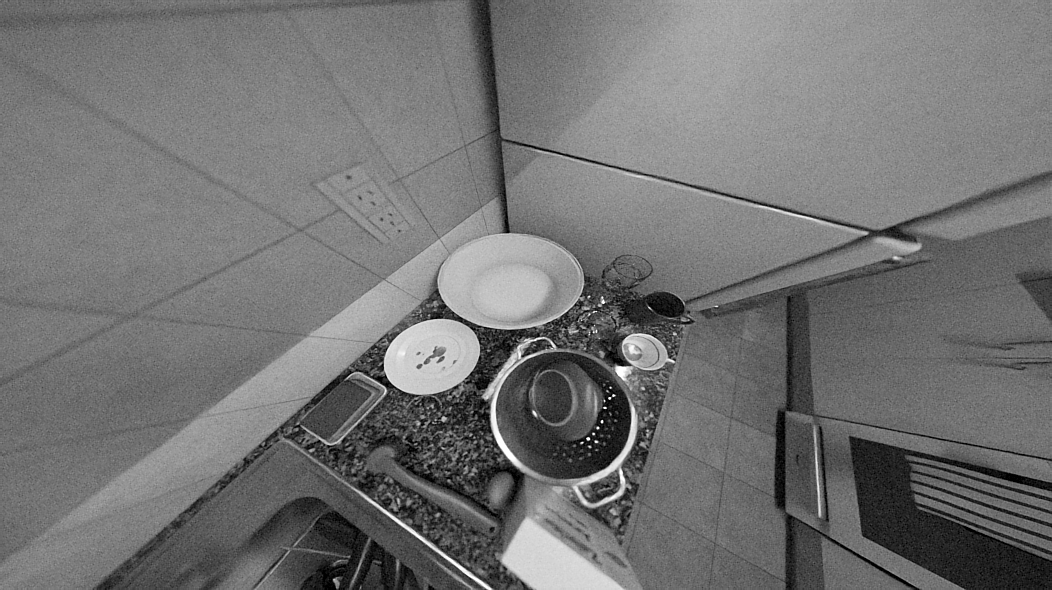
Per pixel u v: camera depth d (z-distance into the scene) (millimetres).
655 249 428
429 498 296
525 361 337
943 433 710
